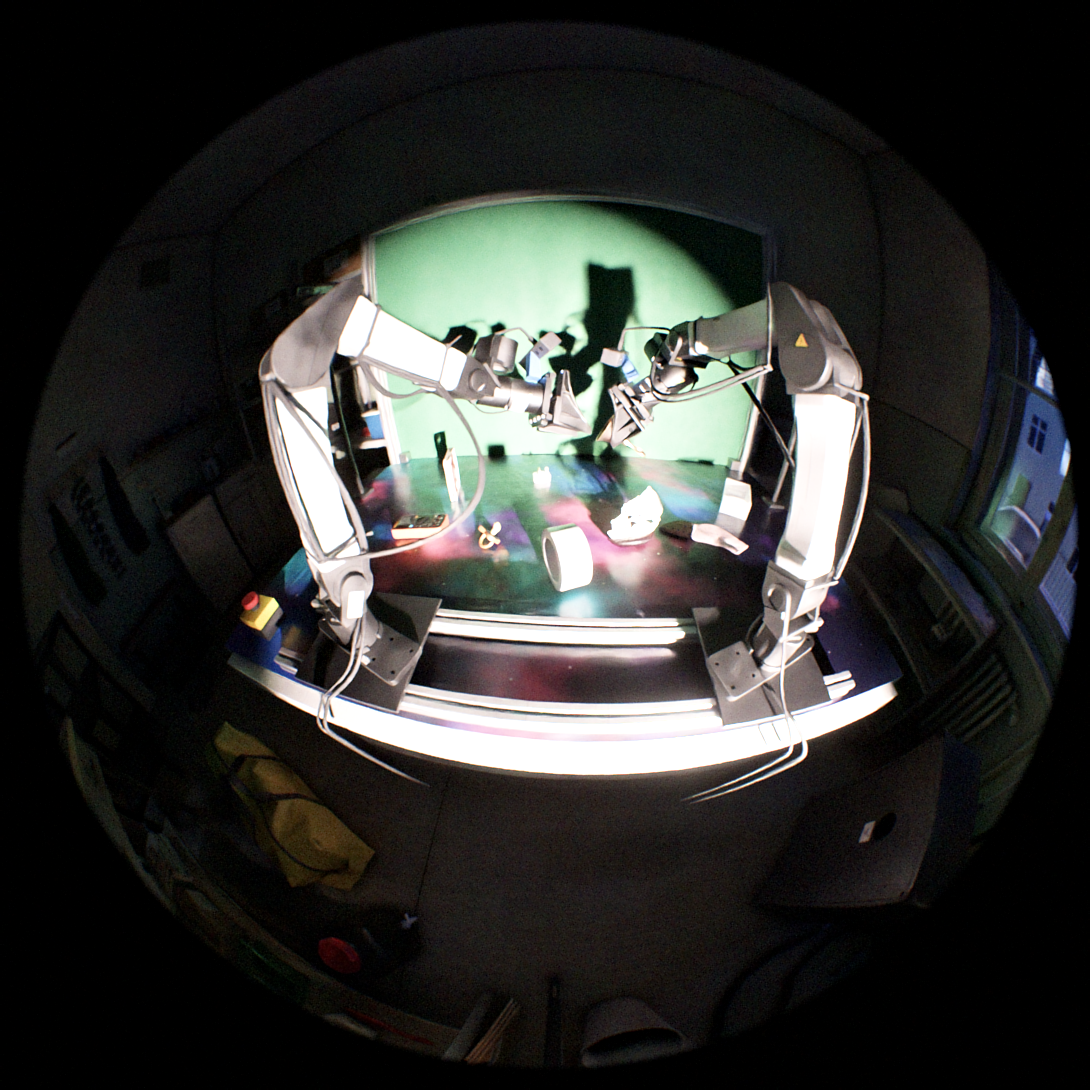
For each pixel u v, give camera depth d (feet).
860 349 2.793
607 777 2.365
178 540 3.113
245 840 1.181
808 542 0.798
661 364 1.493
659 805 2.523
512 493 2.666
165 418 2.761
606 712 1.024
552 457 3.378
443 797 2.654
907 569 2.736
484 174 2.175
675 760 0.915
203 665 3.319
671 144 1.385
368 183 1.956
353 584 1.011
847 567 4.482
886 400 2.845
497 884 1.791
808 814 1.736
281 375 0.535
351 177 1.734
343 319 0.614
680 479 2.905
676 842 2.087
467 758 1.018
